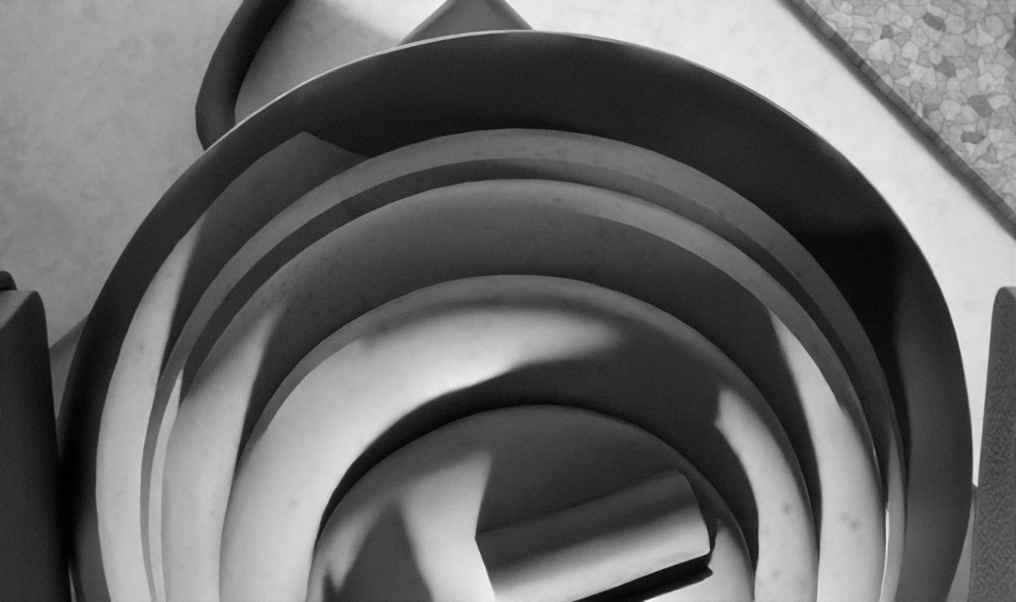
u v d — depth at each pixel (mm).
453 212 107
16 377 113
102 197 276
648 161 114
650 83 118
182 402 110
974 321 279
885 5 284
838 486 109
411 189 112
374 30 284
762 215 116
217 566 108
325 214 112
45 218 275
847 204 119
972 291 280
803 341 108
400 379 102
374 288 106
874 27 283
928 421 121
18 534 113
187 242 120
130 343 121
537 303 102
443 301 102
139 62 281
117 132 278
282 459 102
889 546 117
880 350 119
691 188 114
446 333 102
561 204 107
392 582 99
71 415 123
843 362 115
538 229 106
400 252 106
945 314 122
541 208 106
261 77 281
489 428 101
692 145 117
